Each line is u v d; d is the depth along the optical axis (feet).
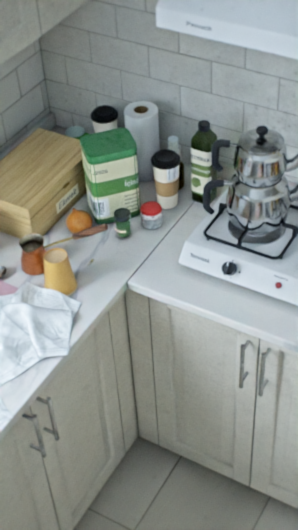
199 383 7.740
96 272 7.183
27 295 6.936
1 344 6.451
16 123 8.392
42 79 8.547
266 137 6.517
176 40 7.424
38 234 7.146
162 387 8.101
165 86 7.828
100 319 6.871
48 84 8.611
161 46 7.552
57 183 7.491
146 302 7.351
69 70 8.331
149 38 7.564
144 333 7.672
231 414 7.832
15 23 6.240
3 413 6.097
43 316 6.678
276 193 6.696
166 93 7.877
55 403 6.956
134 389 8.429
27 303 6.884
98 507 8.796
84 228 7.454
